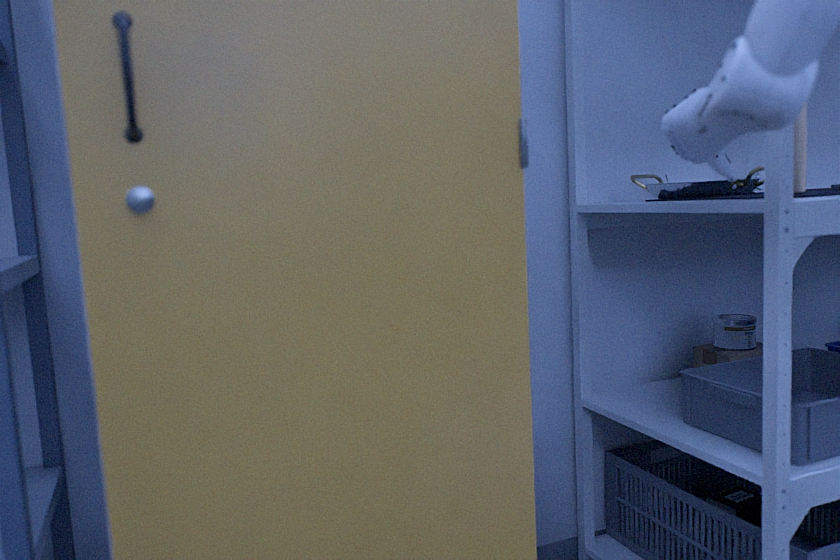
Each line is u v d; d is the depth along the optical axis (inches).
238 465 35.06
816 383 61.62
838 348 61.72
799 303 76.83
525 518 41.72
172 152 32.57
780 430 44.47
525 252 40.05
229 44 33.07
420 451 38.74
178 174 32.76
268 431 35.47
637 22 65.65
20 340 49.07
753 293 74.19
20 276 40.44
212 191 33.39
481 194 38.67
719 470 73.25
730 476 72.69
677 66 67.82
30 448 49.93
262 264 34.58
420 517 39.11
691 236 70.39
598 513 69.25
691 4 67.75
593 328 67.00
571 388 66.69
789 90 30.99
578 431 65.75
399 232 37.10
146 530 33.70
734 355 64.23
